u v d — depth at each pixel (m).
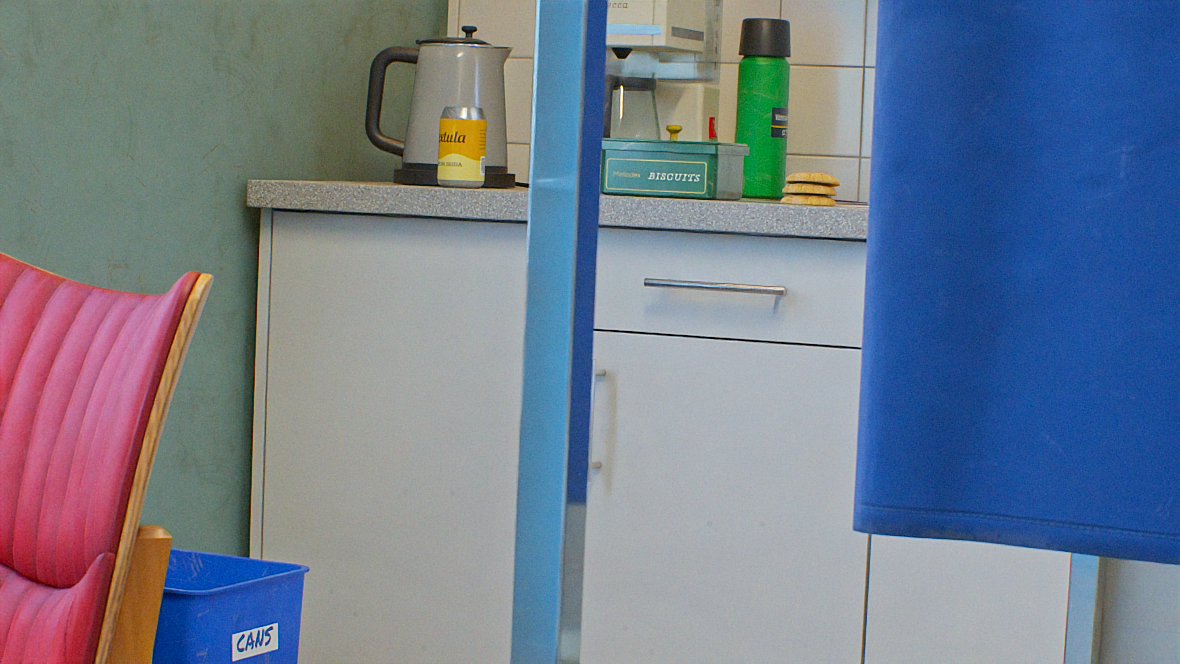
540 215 1.173
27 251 3.343
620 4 3.752
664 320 3.556
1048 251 1.405
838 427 3.459
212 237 3.740
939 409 1.425
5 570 1.827
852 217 3.397
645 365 3.571
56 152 3.385
